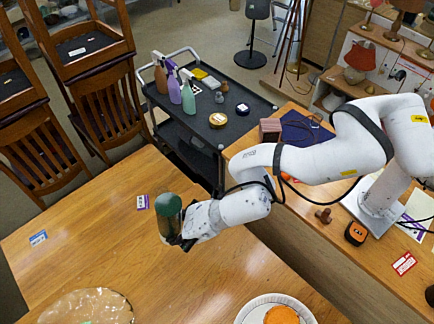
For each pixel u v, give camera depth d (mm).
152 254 976
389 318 880
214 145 1260
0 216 1843
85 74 1262
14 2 2595
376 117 468
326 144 512
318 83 2352
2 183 2024
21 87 1177
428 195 996
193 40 3456
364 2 2368
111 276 921
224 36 3542
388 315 875
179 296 890
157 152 1770
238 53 3234
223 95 1492
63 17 3276
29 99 1096
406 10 1784
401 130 482
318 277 1108
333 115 511
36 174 1530
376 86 2245
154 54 1310
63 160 1525
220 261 968
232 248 999
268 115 1399
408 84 2054
